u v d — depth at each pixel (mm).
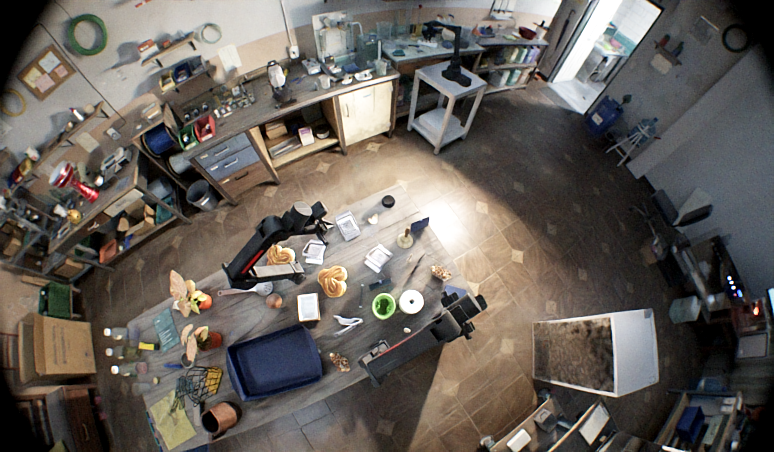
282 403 834
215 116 1464
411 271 1119
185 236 1876
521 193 2281
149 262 1731
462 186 2262
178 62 1159
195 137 1305
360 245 1157
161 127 1326
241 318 970
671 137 1880
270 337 939
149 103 1233
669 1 1061
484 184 2289
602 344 987
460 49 1917
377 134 2478
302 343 949
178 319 925
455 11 1947
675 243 1843
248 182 1903
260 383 856
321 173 2229
